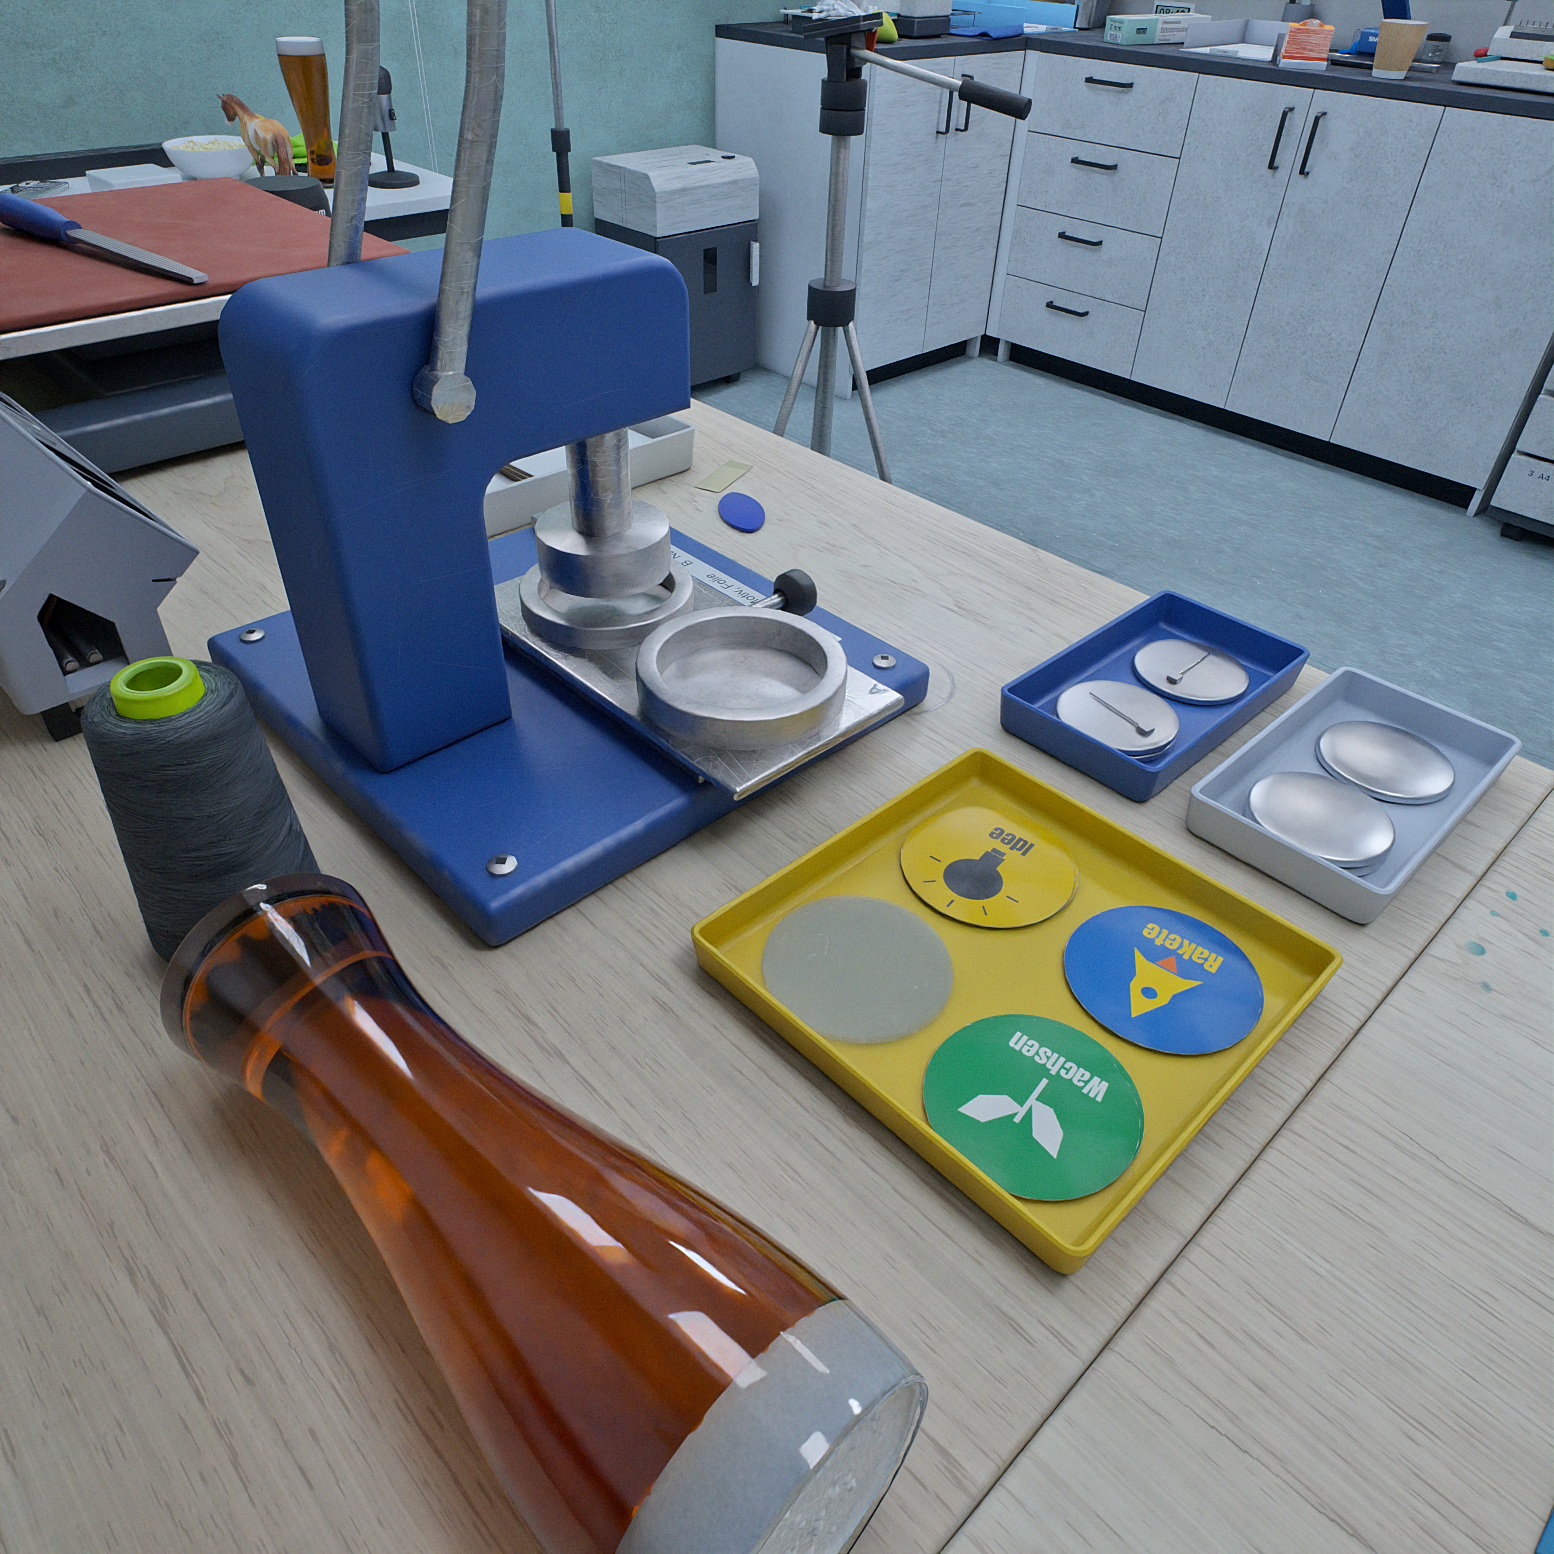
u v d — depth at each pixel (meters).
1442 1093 0.380
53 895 0.432
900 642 0.597
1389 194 2.696
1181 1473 0.285
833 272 1.580
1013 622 0.617
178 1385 0.294
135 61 2.296
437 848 0.427
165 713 0.349
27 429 0.542
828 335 1.634
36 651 0.479
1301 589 2.543
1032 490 2.919
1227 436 3.258
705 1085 0.373
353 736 0.468
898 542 0.688
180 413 0.720
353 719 0.458
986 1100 0.365
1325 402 2.998
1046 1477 0.284
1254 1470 0.287
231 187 0.921
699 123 3.281
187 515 0.686
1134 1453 0.289
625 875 0.450
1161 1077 0.378
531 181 3.006
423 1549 0.267
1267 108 2.809
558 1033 0.388
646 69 3.086
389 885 0.442
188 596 0.611
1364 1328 0.316
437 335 0.377
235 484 0.722
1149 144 3.053
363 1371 0.299
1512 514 2.708
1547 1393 0.304
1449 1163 0.359
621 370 0.445
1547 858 0.476
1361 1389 0.303
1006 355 3.707
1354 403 2.947
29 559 0.463
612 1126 0.360
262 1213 0.333
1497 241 2.579
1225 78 2.850
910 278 3.306
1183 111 2.955
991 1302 0.319
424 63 2.682
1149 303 3.237
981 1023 0.390
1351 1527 0.277
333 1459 0.282
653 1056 0.381
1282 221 2.891
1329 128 2.729
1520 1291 0.326
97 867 0.444
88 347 0.768
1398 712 0.540
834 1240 0.332
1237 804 0.494
